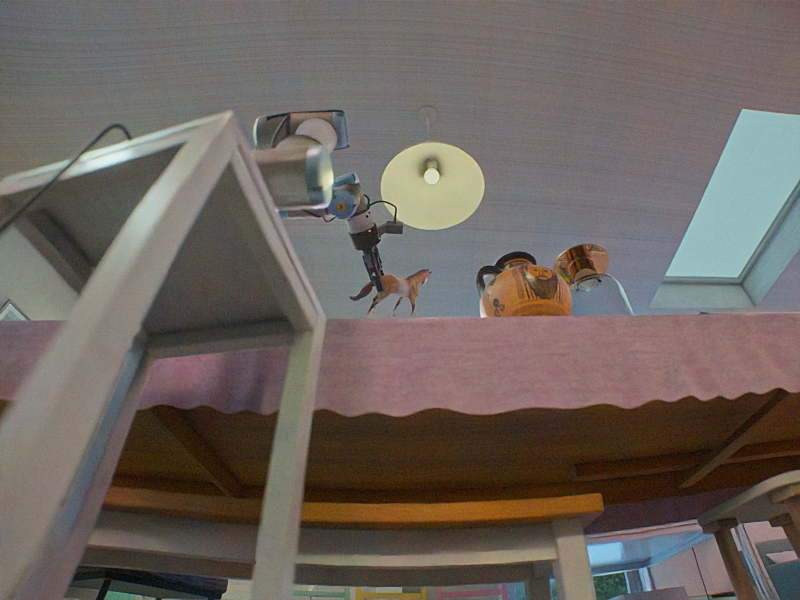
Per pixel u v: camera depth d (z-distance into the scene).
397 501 1.298
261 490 1.305
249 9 1.816
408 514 0.589
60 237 0.452
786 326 0.754
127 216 0.449
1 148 2.237
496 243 2.975
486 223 2.848
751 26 1.856
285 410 0.487
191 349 0.590
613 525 1.301
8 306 2.498
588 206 2.747
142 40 1.869
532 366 0.690
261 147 0.787
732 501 0.715
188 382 0.659
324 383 0.660
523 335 0.737
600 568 2.848
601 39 1.954
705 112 2.217
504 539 0.603
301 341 0.552
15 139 2.200
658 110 2.230
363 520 0.582
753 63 1.988
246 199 0.411
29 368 0.665
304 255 3.014
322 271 3.132
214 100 2.150
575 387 0.663
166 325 0.593
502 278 0.903
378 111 2.265
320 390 0.652
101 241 0.473
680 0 1.785
